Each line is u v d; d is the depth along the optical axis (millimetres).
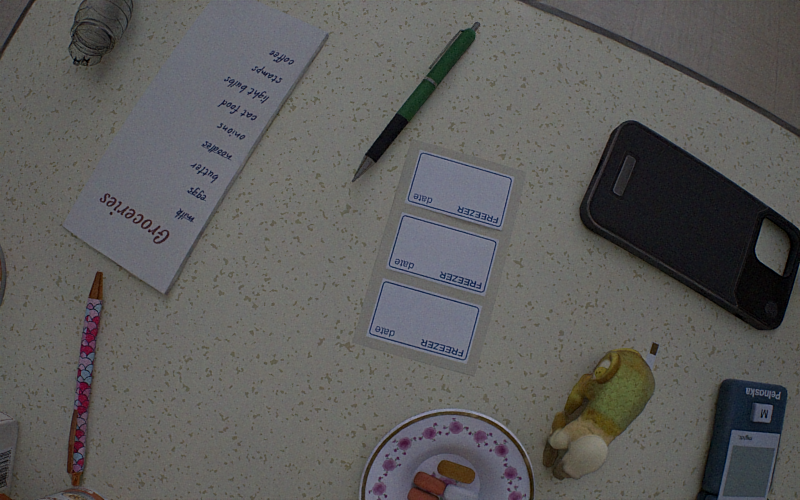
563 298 307
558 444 271
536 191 317
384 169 317
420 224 310
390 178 316
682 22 1175
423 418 273
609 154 309
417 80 327
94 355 296
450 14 335
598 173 308
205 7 327
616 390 259
